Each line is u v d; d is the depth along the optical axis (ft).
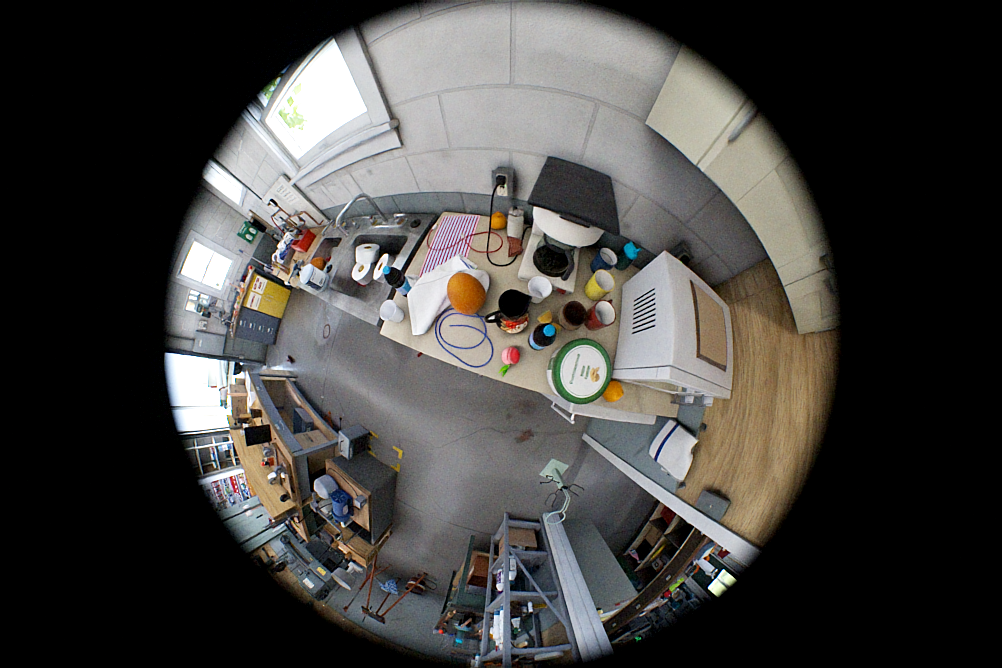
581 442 4.152
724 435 0.684
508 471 3.996
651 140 0.484
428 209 2.192
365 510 2.106
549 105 0.558
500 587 1.185
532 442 4.193
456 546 3.110
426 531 3.253
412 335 1.793
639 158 0.693
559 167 0.972
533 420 4.328
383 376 4.531
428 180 1.604
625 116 0.417
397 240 2.338
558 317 1.710
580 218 0.857
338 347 4.694
